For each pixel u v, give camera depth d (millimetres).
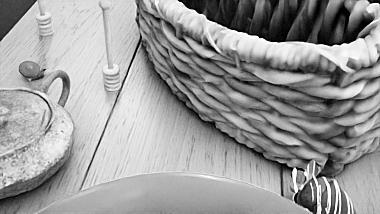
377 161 409
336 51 307
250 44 338
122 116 444
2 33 1858
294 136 369
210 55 371
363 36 312
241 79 362
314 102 338
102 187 266
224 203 278
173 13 395
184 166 394
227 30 356
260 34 428
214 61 378
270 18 405
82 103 457
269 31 406
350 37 338
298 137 367
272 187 379
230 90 384
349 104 333
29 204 354
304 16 366
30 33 562
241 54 344
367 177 393
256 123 386
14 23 1828
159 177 274
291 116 359
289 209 261
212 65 382
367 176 393
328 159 379
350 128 349
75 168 386
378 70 308
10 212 347
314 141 360
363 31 311
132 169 388
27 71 472
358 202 370
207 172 389
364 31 310
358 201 371
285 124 367
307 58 313
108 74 459
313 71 319
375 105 335
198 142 419
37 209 351
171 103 463
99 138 418
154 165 393
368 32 309
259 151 400
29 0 1783
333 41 352
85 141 413
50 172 352
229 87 386
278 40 409
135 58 528
